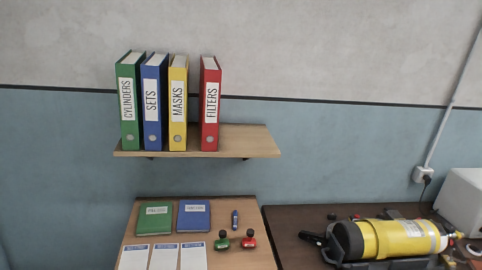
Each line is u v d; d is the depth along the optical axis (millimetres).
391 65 1381
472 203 1488
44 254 1543
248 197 1563
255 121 1396
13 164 1303
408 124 1544
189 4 1134
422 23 1314
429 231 1278
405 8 1272
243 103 1347
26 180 1346
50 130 1262
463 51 1408
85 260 1604
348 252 1201
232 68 1269
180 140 1058
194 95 1294
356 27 1275
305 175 1585
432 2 1279
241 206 1488
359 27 1277
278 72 1309
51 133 1269
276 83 1331
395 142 1583
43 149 1294
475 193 1473
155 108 992
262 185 1570
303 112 1416
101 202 1459
